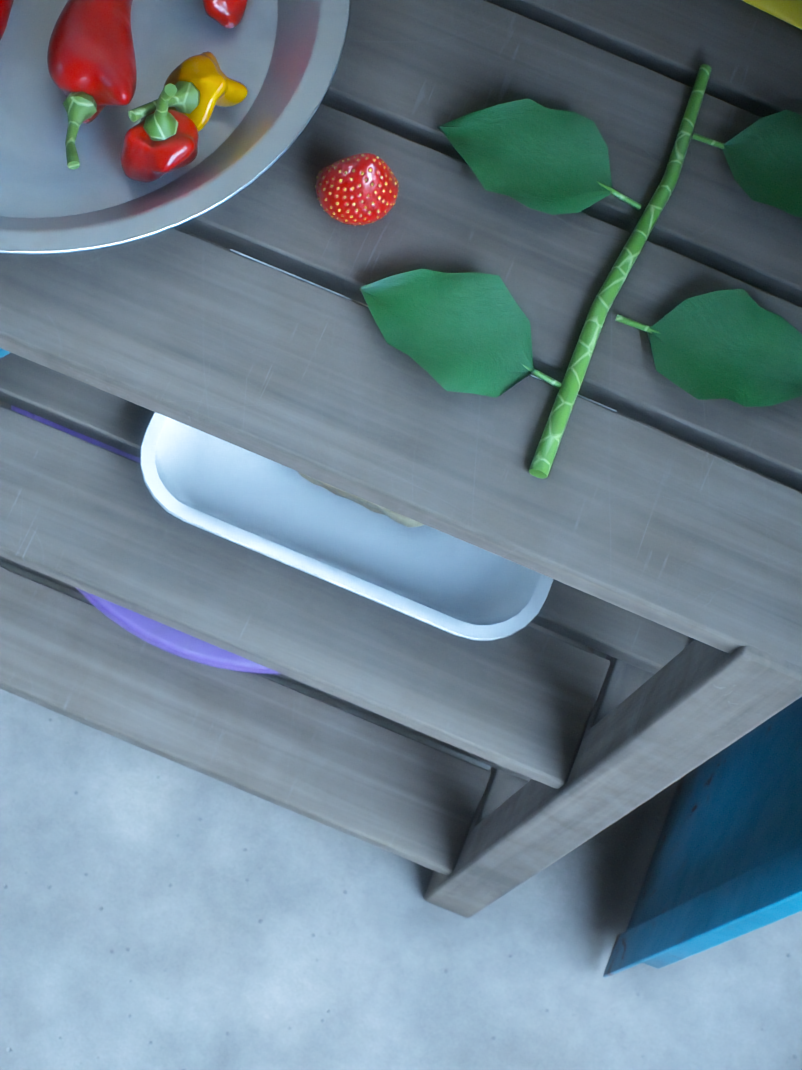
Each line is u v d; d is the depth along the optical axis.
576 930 1.664
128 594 1.253
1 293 0.962
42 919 1.626
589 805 1.254
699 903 1.449
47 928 1.625
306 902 1.649
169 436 1.261
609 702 1.283
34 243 0.939
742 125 1.025
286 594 1.263
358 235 0.987
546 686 1.263
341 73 1.010
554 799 1.272
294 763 1.565
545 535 0.955
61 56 0.952
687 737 1.079
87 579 1.253
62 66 0.951
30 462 1.270
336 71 1.010
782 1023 1.659
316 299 0.976
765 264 1.005
